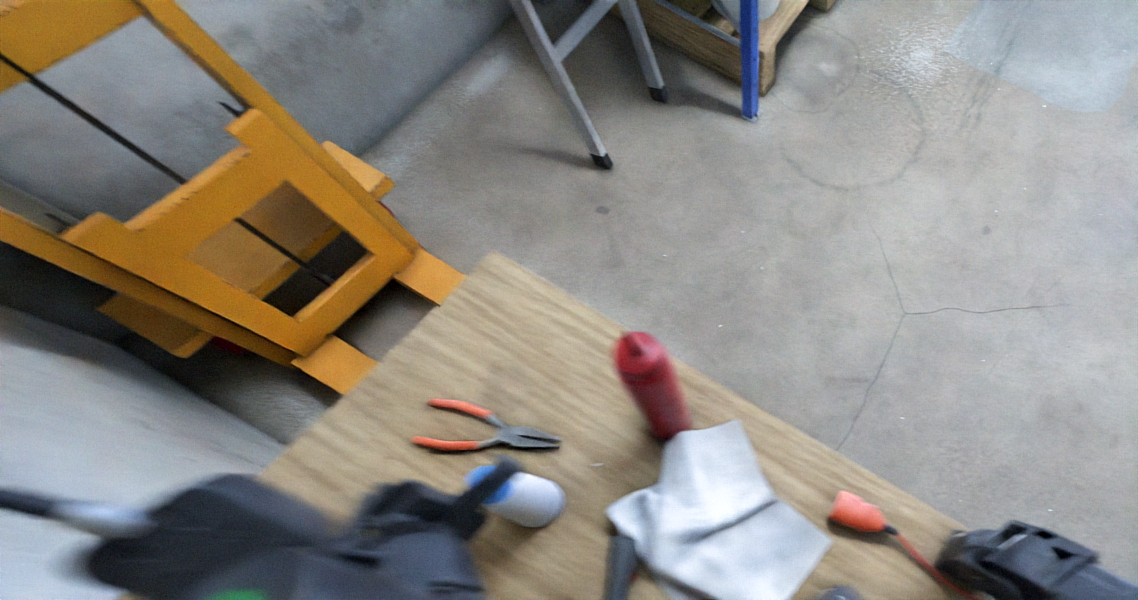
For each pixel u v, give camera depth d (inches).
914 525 21.84
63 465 29.70
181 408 49.07
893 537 21.66
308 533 8.13
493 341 24.27
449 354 24.02
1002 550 17.25
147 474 33.34
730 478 22.24
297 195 55.46
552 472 22.35
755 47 62.48
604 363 24.03
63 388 39.70
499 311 24.77
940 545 21.59
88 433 34.78
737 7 65.96
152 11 38.57
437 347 24.12
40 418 33.62
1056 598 15.18
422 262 58.37
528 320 24.65
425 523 11.07
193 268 44.23
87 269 41.75
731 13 66.82
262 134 43.52
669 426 20.88
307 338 53.56
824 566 21.25
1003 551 17.13
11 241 38.78
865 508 21.05
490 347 24.18
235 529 7.74
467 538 12.52
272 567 6.83
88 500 7.06
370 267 54.94
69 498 27.00
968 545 19.02
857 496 22.20
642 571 21.09
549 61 56.58
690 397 23.56
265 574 6.77
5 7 35.24
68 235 39.14
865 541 21.59
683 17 68.95
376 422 22.95
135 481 31.78
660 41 73.90
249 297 48.02
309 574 6.52
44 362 42.87
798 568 21.13
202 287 45.24
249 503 7.75
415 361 23.88
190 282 44.52
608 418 23.17
